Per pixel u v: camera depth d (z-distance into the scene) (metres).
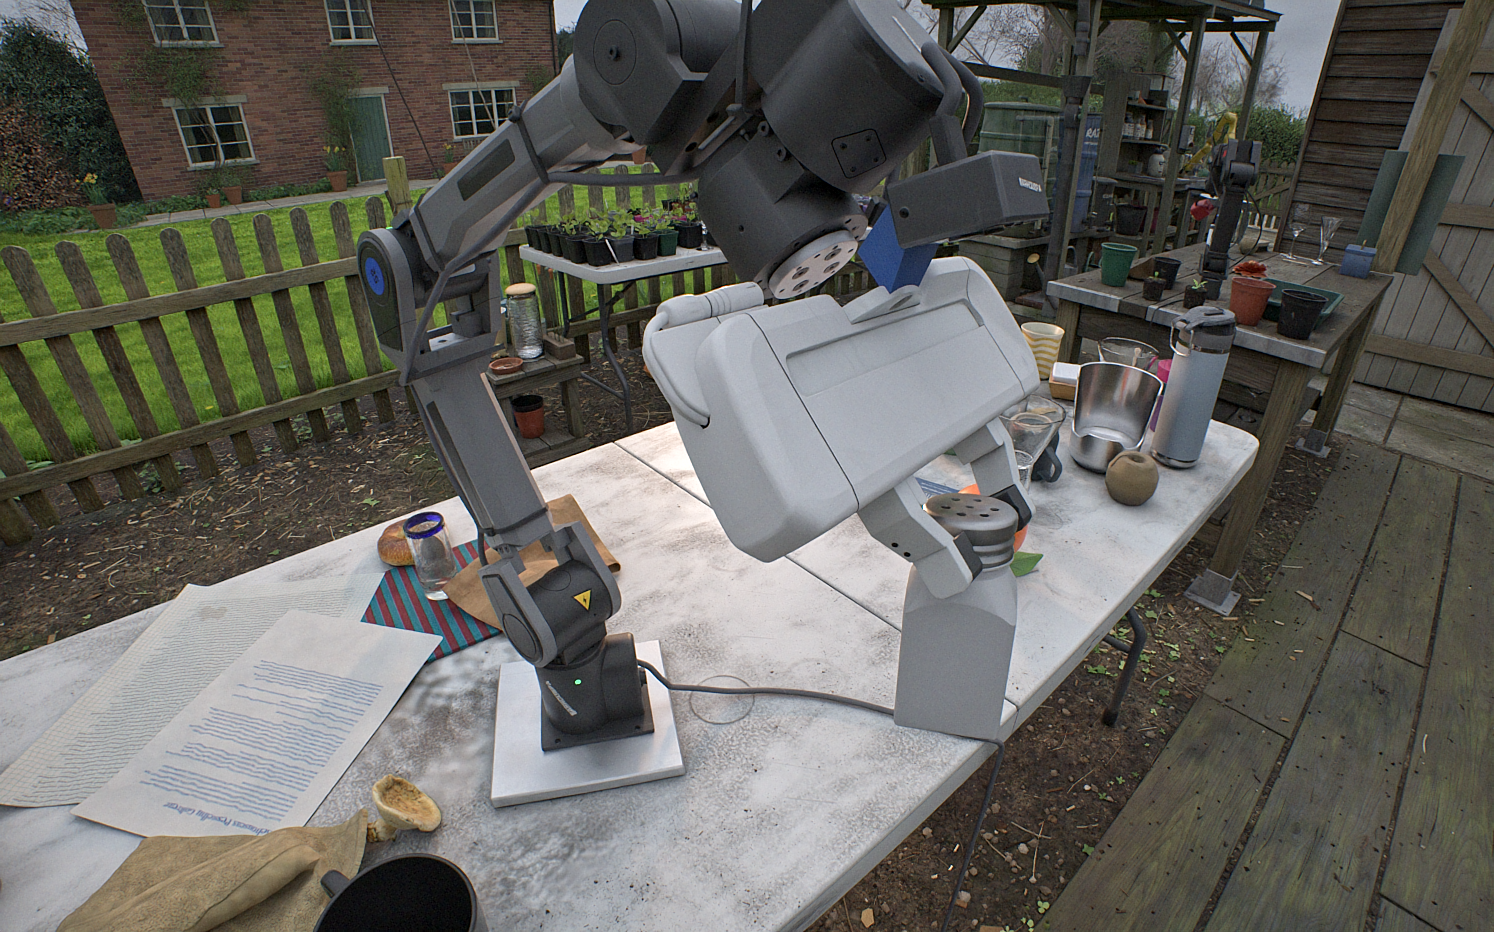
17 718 0.581
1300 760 1.381
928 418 0.254
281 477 2.537
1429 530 2.198
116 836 0.482
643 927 0.450
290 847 0.446
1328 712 1.497
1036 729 1.507
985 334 0.312
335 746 0.574
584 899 0.466
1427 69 2.848
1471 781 1.305
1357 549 2.100
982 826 1.293
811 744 0.597
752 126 0.277
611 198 10.025
